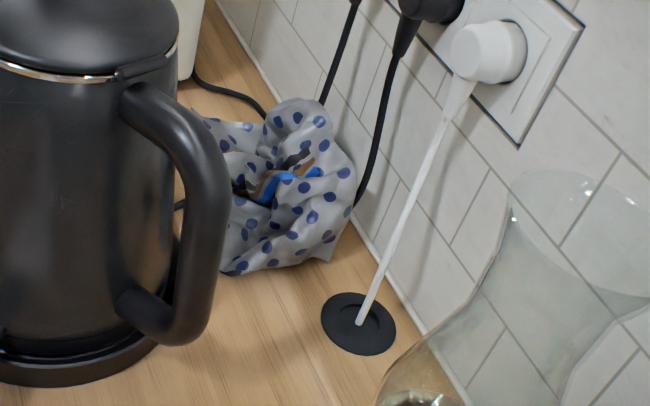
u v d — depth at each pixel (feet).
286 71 2.505
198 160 1.203
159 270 1.634
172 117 1.219
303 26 2.370
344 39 1.987
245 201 2.053
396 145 1.986
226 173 1.232
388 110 2.002
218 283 1.904
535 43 1.498
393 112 1.983
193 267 1.312
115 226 1.424
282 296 1.925
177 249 1.855
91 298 1.499
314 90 2.349
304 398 1.717
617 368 1.420
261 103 2.525
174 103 1.244
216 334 1.788
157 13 1.348
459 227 1.790
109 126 1.284
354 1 1.916
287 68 2.497
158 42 1.294
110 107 1.265
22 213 1.344
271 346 1.801
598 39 1.381
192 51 2.352
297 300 1.927
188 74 2.408
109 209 1.391
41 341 1.534
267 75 2.638
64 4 1.277
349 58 2.148
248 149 2.264
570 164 1.470
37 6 1.255
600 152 1.403
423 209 1.910
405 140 1.948
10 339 1.526
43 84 1.205
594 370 1.470
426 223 1.905
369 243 2.130
